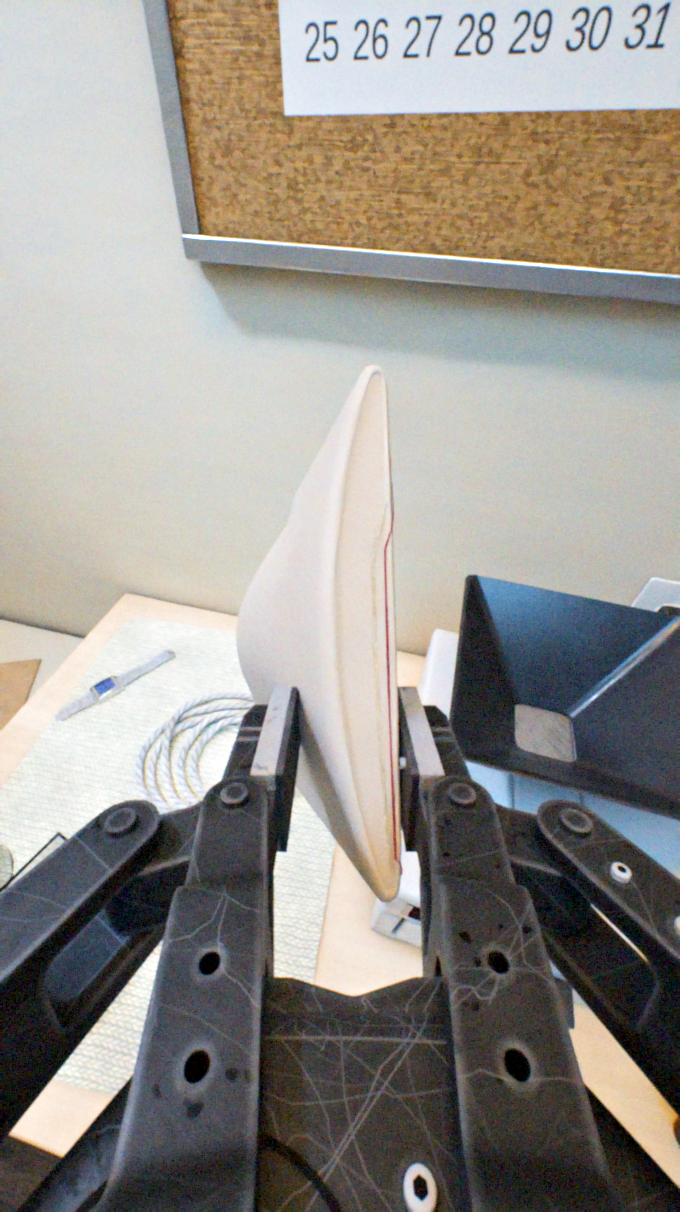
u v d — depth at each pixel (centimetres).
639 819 32.9
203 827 7.3
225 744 51.6
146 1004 35.2
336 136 28.5
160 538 60.0
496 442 40.5
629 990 6.8
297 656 11.5
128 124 31.4
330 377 40.1
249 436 46.1
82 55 29.6
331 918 40.1
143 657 60.3
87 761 49.4
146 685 57.0
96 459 53.2
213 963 5.2
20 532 66.4
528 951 5.1
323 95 27.3
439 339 35.9
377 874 9.7
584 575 47.9
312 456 46.0
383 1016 5.0
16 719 53.0
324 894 41.1
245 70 27.5
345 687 10.0
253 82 27.7
